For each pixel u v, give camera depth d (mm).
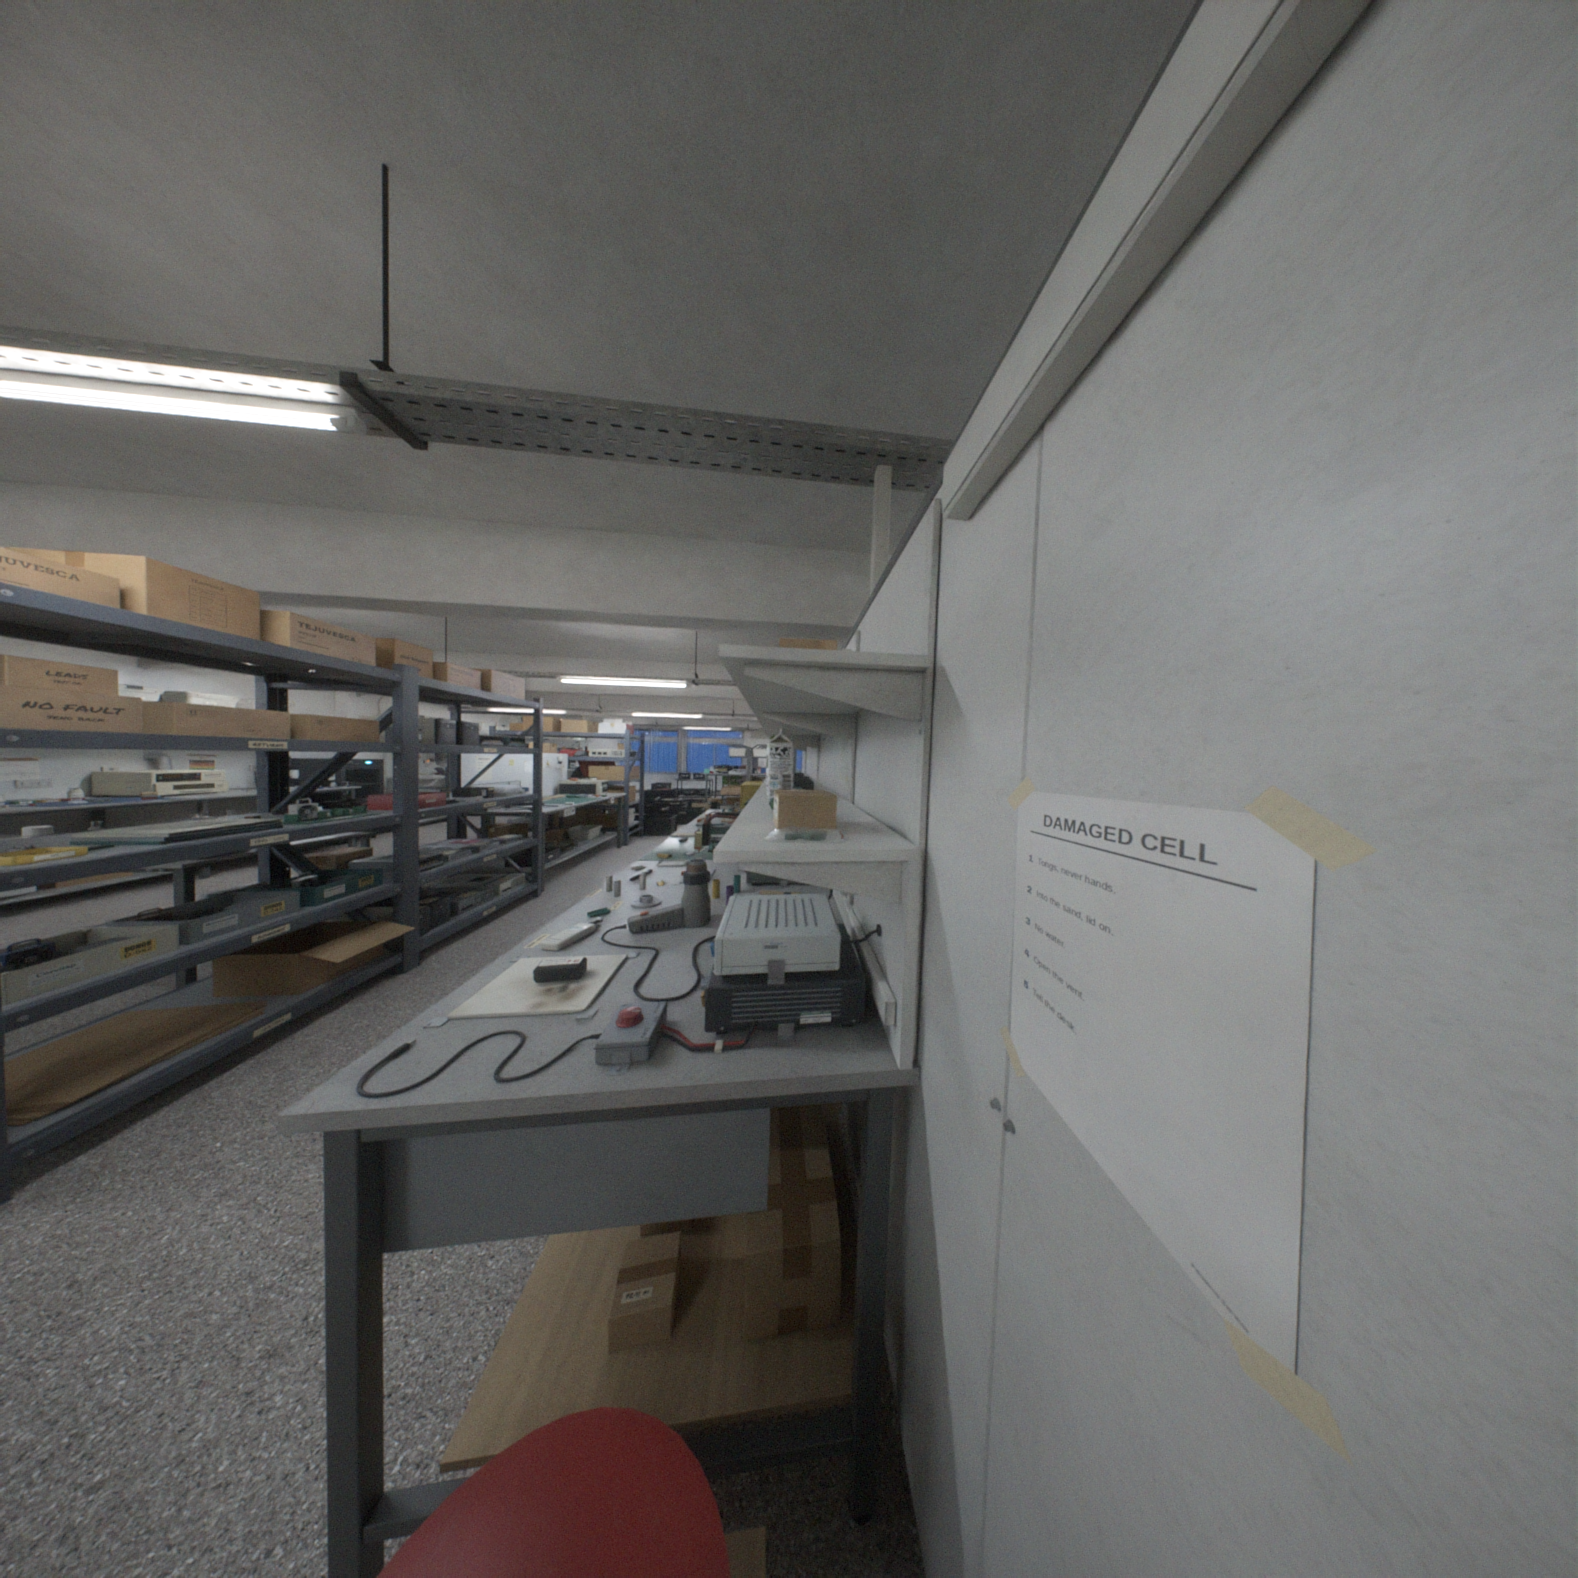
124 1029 1481
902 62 790
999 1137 390
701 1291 784
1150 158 215
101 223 1059
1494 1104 124
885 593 906
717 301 1212
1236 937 193
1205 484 216
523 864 3565
